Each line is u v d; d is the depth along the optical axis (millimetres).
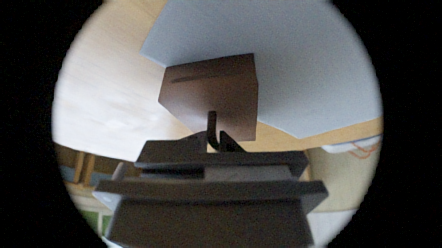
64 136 362
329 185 1489
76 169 1336
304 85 143
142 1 75
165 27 91
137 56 115
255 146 372
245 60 106
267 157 70
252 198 54
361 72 117
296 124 233
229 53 111
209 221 51
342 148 1320
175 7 79
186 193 56
